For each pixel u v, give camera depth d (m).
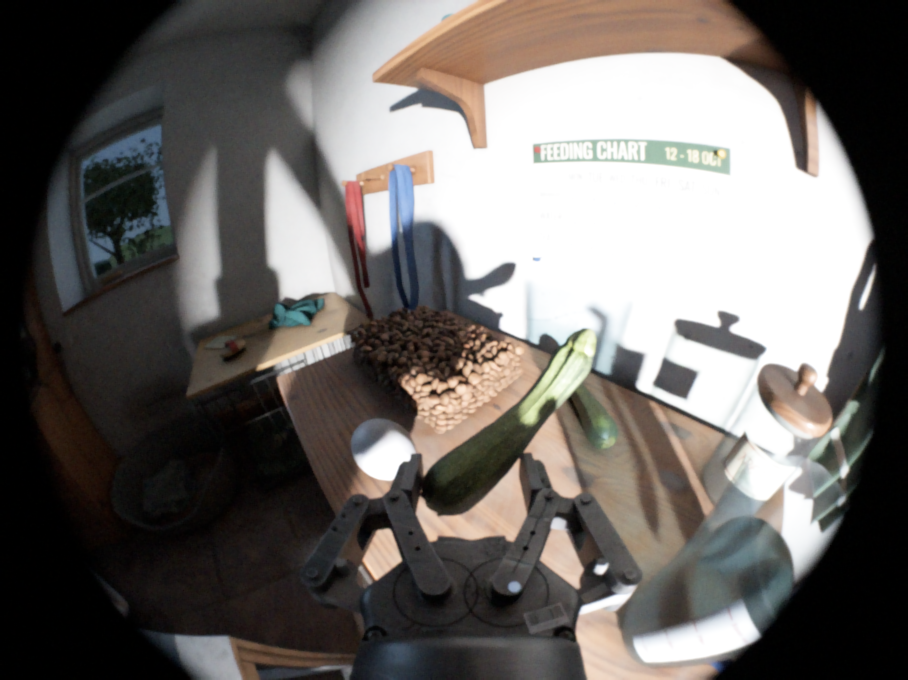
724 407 0.267
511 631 0.055
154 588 0.345
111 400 0.696
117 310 0.678
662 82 0.188
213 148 0.791
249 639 0.379
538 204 0.412
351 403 0.385
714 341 0.265
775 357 0.194
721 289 0.241
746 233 0.193
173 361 0.959
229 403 1.235
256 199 1.040
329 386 0.422
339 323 1.092
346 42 0.615
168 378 0.951
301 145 1.074
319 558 0.082
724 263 0.229
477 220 0.530
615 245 0.340
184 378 1.019
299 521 0.883
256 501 0.932
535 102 0.333
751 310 0.213
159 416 0.932
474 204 0.520
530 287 0.492
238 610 0.468
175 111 0.565
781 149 0.110
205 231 0.920
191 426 1.036
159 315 0.859
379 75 0.315
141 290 0.760
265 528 0.822
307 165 1.140
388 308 0.995
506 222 0.479
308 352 1.507
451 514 0.144
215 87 0.643
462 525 0.222
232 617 0.431
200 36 0.407
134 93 0.335
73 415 0.428
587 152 0.314
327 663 0.283
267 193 1.065
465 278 0.621
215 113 0.715
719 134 0.169
